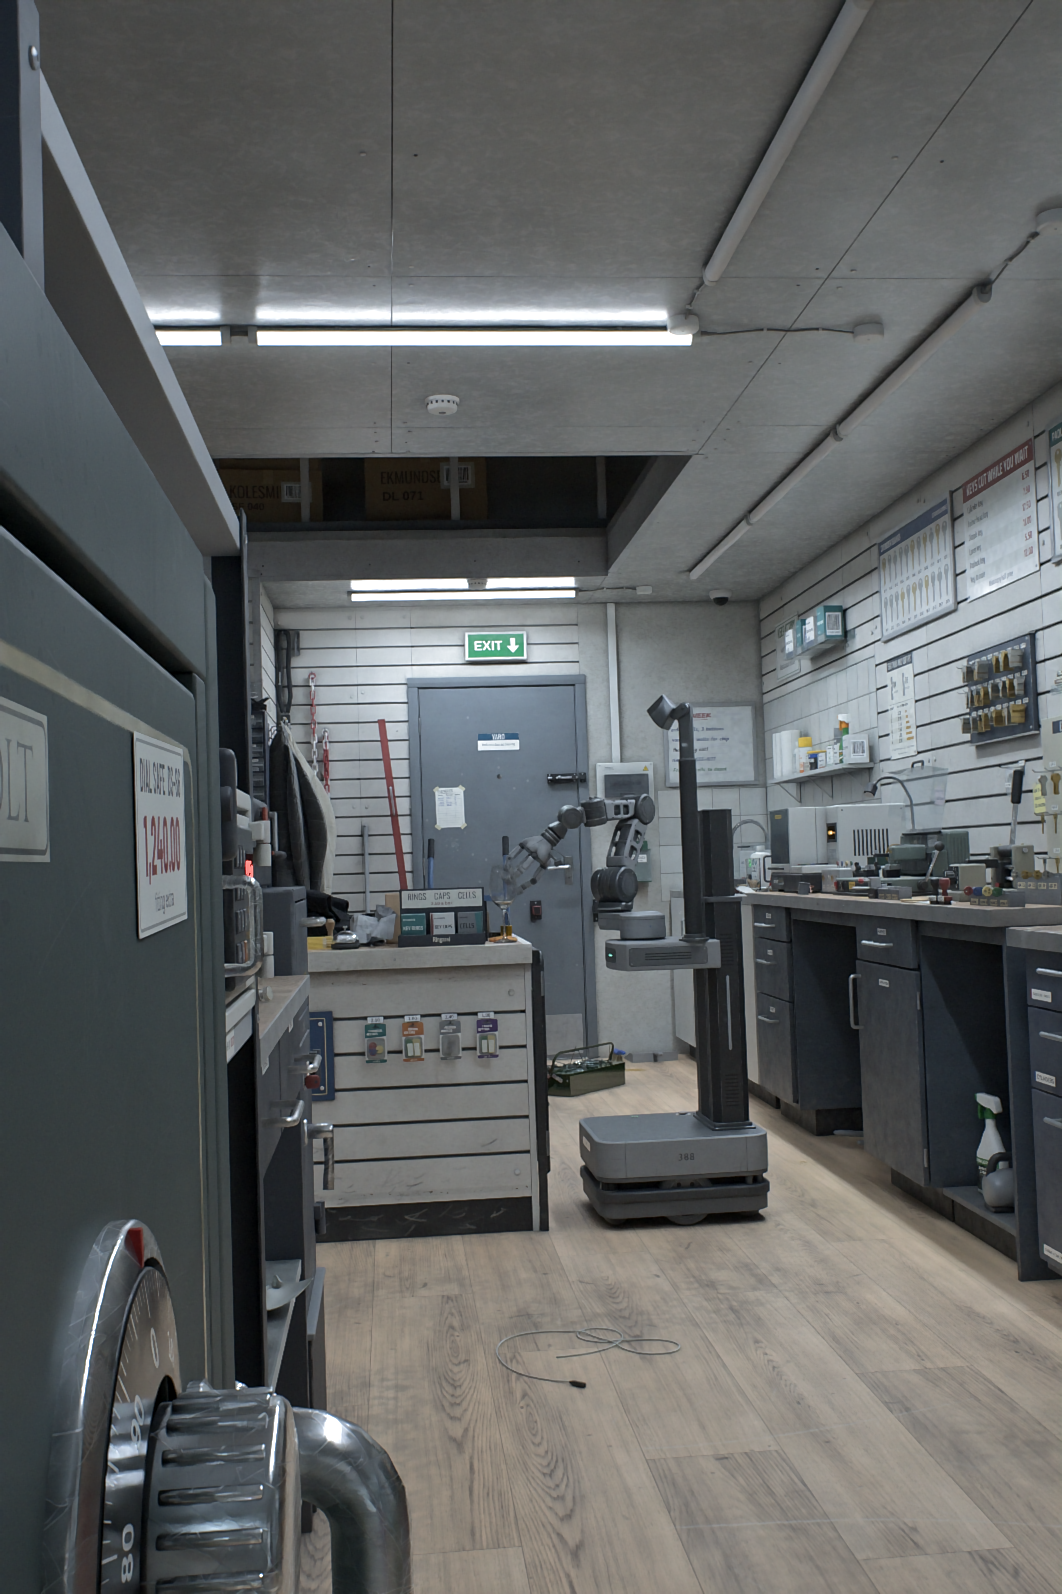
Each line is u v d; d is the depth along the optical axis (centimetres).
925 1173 421.0
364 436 482.6
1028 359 428.6
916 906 414.5
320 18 245.0
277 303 367.2
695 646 814.1
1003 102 280.2
